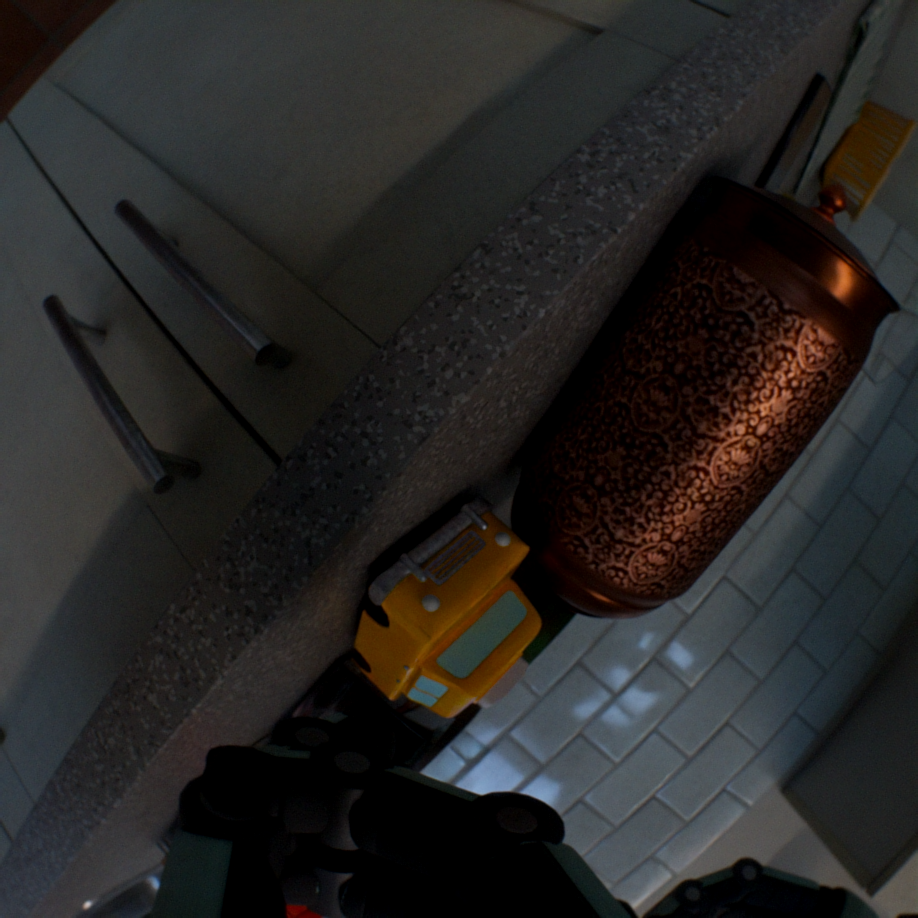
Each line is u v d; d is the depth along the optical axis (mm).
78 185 345
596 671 734
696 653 708
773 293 195
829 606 674
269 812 104
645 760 693
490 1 297
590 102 255
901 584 649
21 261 346
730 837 644
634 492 250
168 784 238
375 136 289
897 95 531
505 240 204
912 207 682
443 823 105
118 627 258
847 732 605
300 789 109
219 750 116
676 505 244
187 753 227
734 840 641
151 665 205
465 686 254
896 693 562
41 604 284
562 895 82
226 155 315
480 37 291
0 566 300
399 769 122
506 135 261
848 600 668
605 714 719
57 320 253
